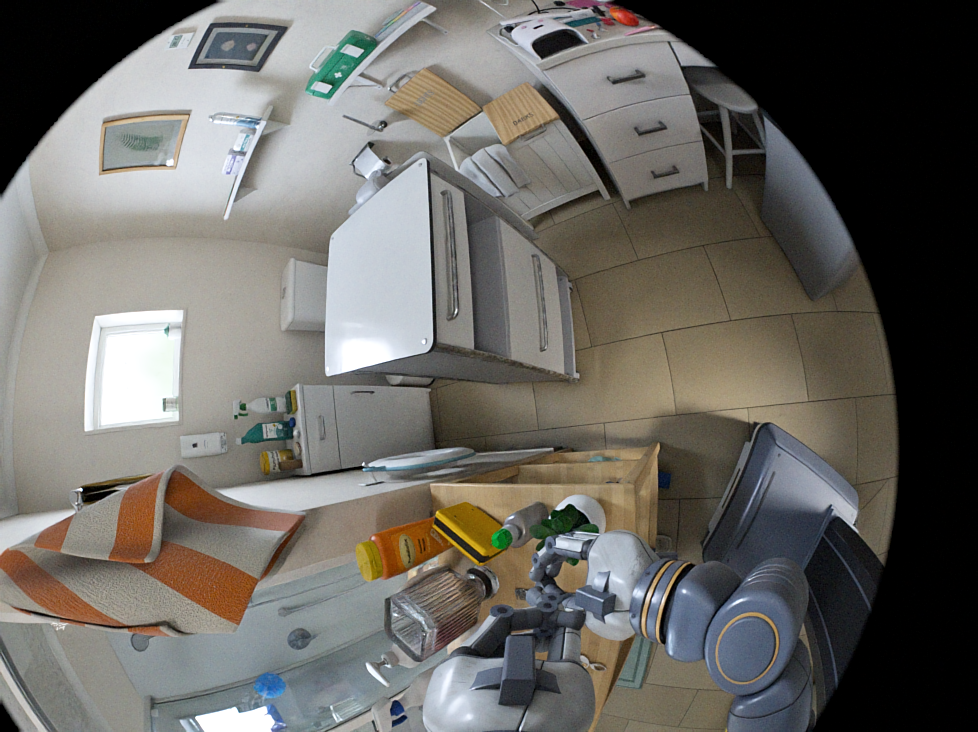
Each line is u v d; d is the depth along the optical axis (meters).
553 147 0.574
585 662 0.366
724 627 0.074
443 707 0.108
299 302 1.300
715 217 0.452
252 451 1.300
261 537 0.353
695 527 0.739
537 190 0.818
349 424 1.351
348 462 1.336
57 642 0.411
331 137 0.716
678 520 0.797
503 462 0.895
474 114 0.624
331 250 0.742
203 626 0.249
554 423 1.185
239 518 0.408
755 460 0.450
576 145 0.534
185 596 0.248
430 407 1.747
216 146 0.554
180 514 0.368
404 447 1.552
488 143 0.771
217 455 1.186
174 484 0.370
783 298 0.334
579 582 0.391
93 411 0.833
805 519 0.269
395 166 0.949
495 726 0.085
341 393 1.332
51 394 0.591
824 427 0.271
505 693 0.095
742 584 0.082
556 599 0.203
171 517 0.356
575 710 0.089
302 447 1.214
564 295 0.957
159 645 0.844
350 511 0.541
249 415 1.298
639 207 0.691
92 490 0.313
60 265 0.487
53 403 0.603
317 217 1.224
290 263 1.263
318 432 1.249
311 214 1.189
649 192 0.575
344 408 1.338
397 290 0.535
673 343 0.755
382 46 0.240
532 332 0.752
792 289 0.282
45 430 0.572
